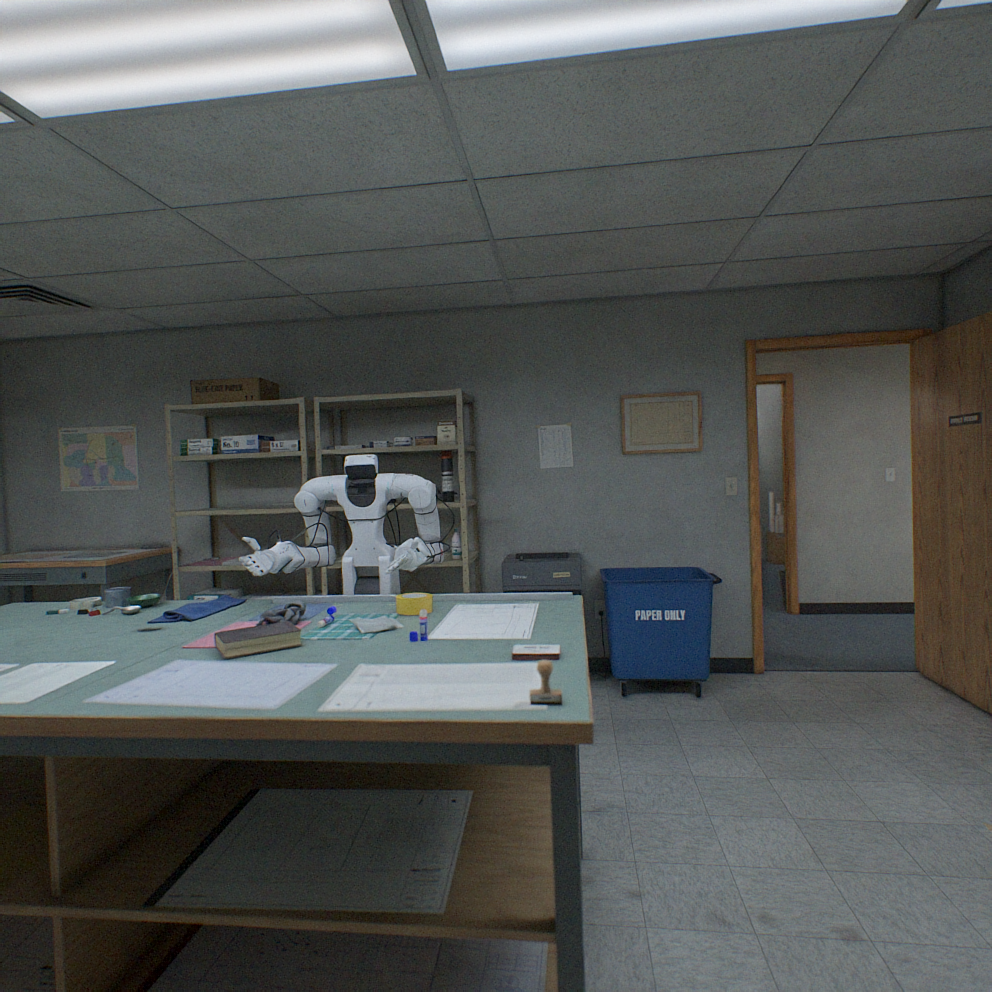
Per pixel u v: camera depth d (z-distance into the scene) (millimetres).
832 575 5425
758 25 1570
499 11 1487
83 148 2035
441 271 3369
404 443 3791
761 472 8518
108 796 1423
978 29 1633
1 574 3822
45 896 1289
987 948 1700
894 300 3793
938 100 1946
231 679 1379
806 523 5438
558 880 1120
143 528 4469
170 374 4404
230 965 1473
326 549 2565
